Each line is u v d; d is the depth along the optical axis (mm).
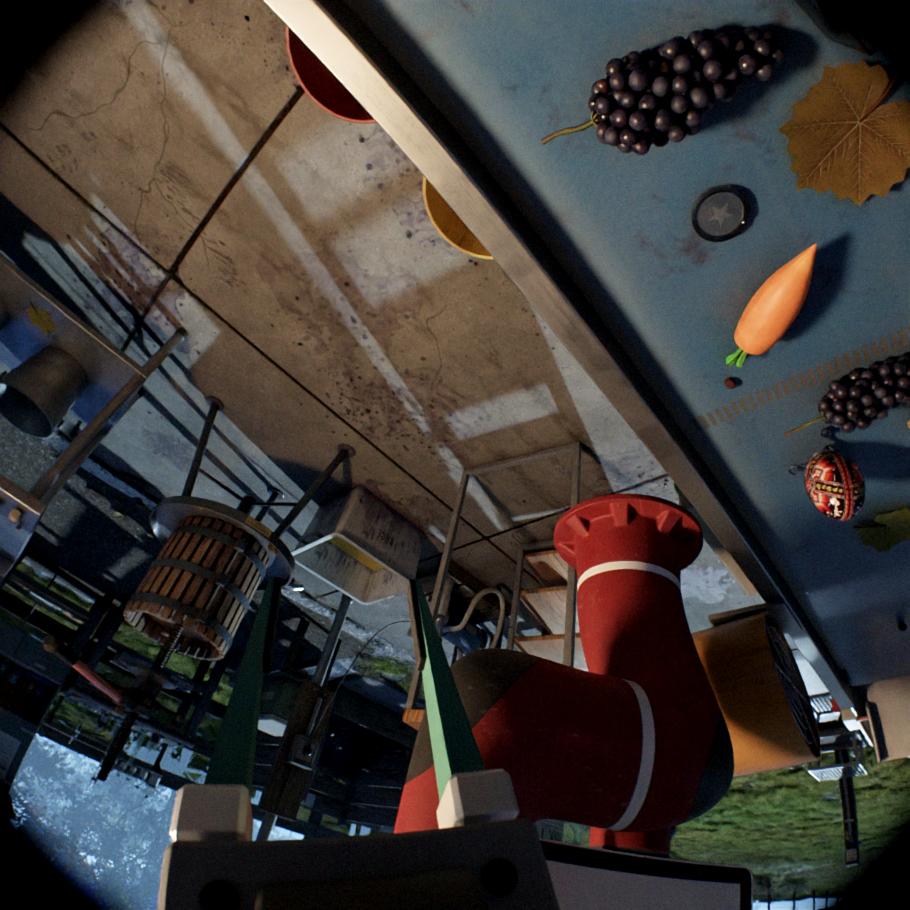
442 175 395
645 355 515
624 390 512
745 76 319
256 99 1209
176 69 1172
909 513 584
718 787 412
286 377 1899
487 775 112
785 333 466
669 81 306
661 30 320
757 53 292
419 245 1433
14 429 2550
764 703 611
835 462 508
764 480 606
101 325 1874
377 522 2267
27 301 1479
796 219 392
